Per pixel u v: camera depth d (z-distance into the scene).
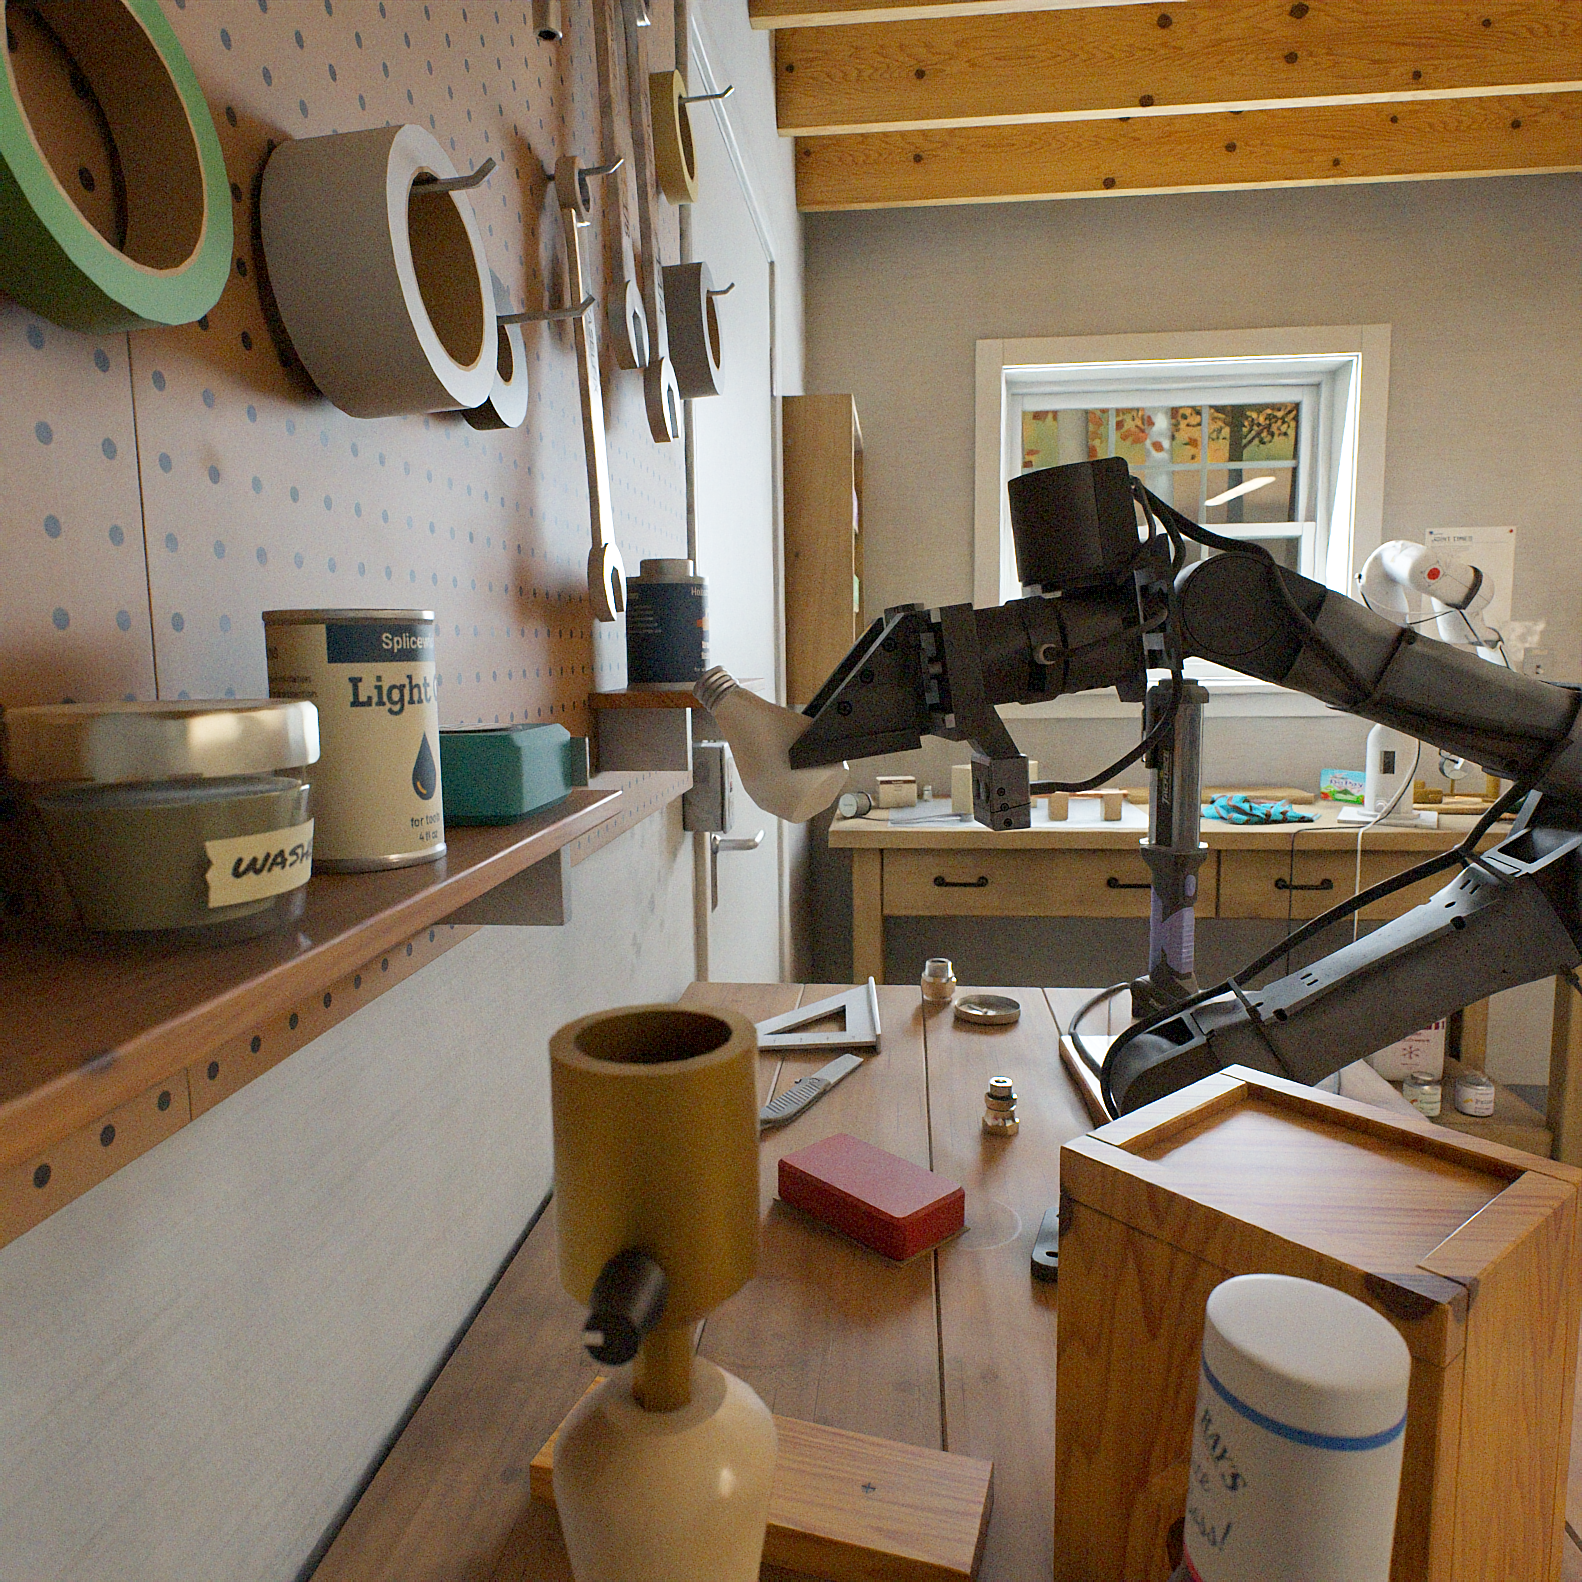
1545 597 2.804
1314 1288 0.253
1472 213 2.716
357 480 0.481
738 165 1.719
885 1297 0.659
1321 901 2.409
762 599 2.043
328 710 0.361
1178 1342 0.397
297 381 0.434
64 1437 0.345
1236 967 2.991
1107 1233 0.418
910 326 2.877
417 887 0.345
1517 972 0.602
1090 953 3.026
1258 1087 0.488
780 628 2.232
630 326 0.810
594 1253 0.190
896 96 2.230
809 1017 1.129
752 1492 0.199
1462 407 2.771
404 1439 0.546
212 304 0.328
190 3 0.369
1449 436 2.782
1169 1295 0.399
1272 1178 0.416
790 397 2.296
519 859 0.423
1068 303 2.833
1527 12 2.102
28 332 0.301
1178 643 0.607
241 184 0.398
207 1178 0.416
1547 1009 2.924
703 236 1.451
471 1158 0.668
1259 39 2.153
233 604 0.393
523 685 0.690
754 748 0.613
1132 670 0.626
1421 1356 0.332
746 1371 0.593
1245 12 2.150
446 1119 0.632
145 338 0.347
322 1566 0.471
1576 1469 0.516
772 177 2.189
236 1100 0.434
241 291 0.398
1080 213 2.804
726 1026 0.209
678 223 1.164
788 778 0.604
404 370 0.425
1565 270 2.711
